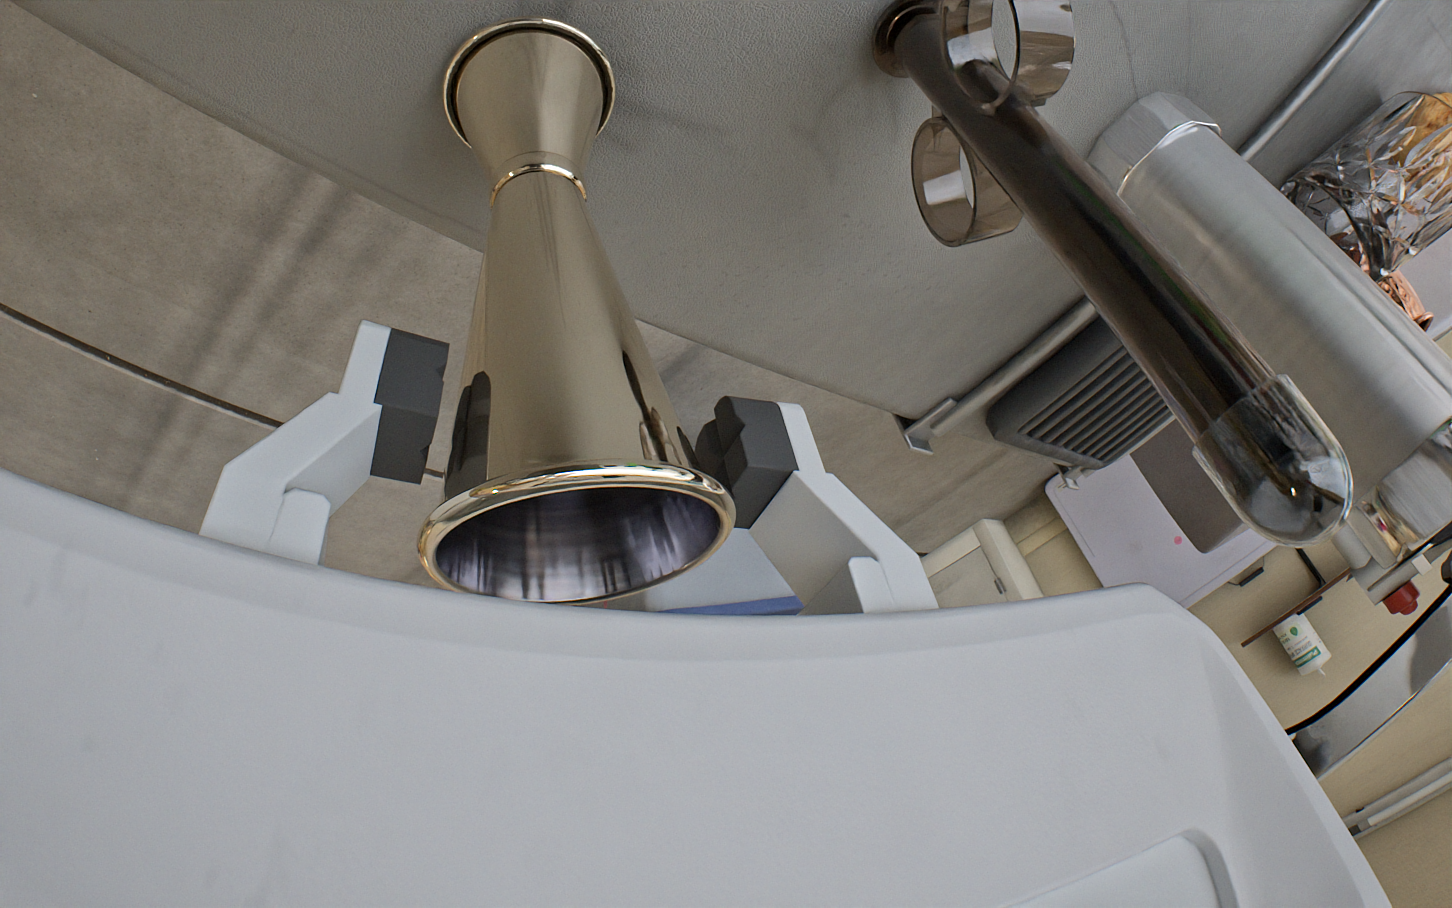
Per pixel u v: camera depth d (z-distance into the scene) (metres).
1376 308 0.165
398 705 0.051
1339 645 1.534
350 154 0.195
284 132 0.186
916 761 0.060
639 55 0.199
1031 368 0.357
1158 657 0.079
